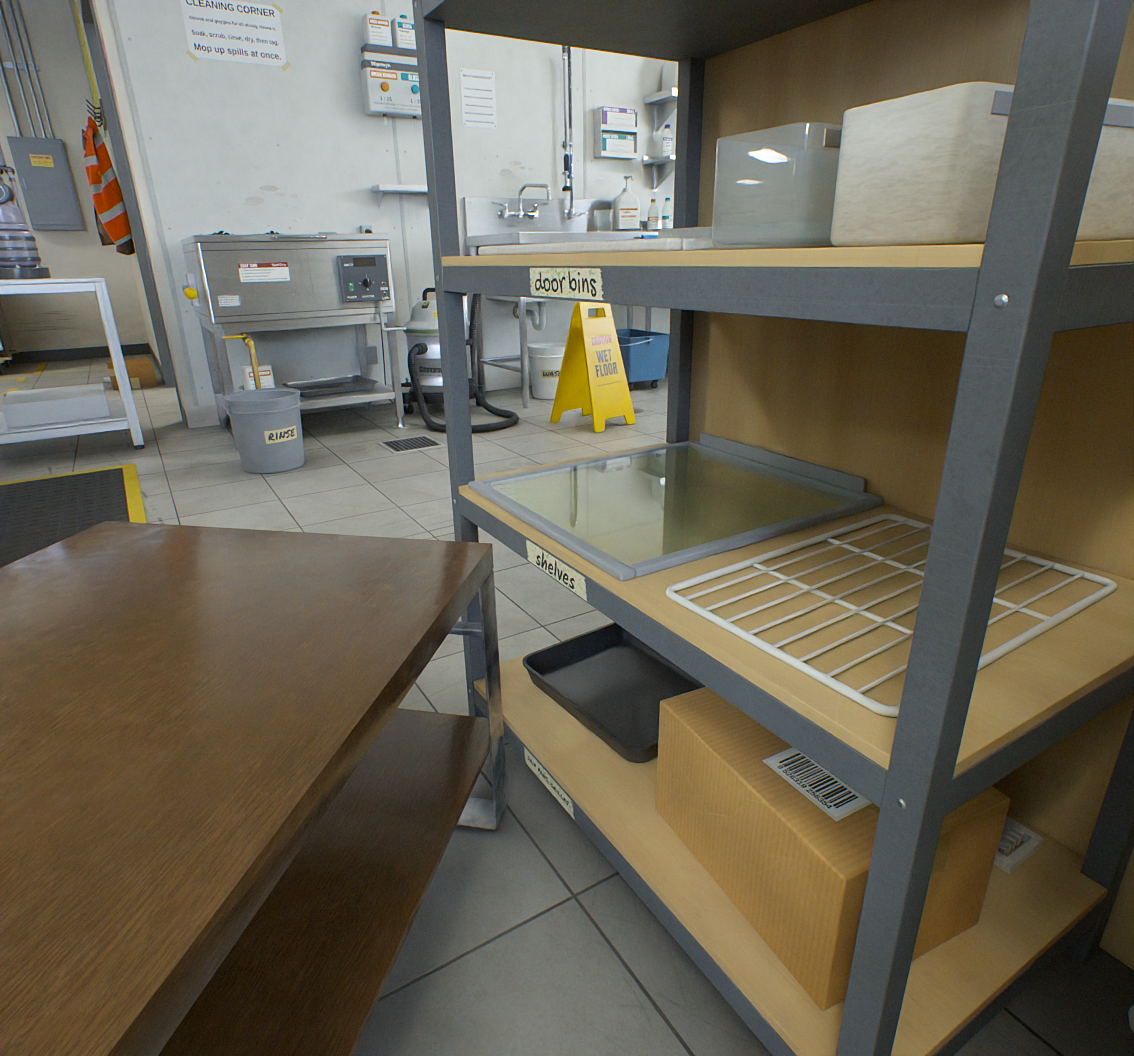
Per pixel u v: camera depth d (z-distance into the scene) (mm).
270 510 2419
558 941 877
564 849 1013
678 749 838
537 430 3427
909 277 403
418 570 859
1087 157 338
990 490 388
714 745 777
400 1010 801
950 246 381
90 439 3474
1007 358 366
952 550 414
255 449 2792
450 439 1065
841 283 442
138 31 3081
